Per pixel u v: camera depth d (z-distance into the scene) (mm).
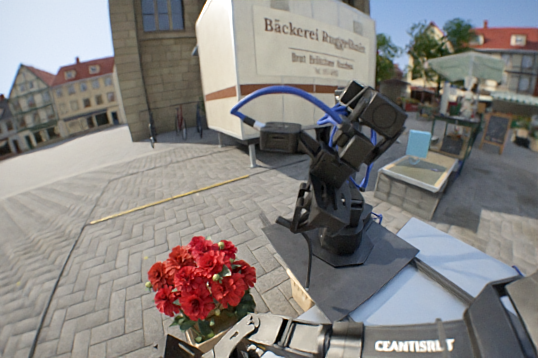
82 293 839
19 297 683
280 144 208
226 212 1692
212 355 195
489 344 71
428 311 322
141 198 2020
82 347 560
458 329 97
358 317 350
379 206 1607
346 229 480
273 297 915
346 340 145
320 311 378
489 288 102
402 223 1351
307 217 289
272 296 921
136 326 724
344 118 187
